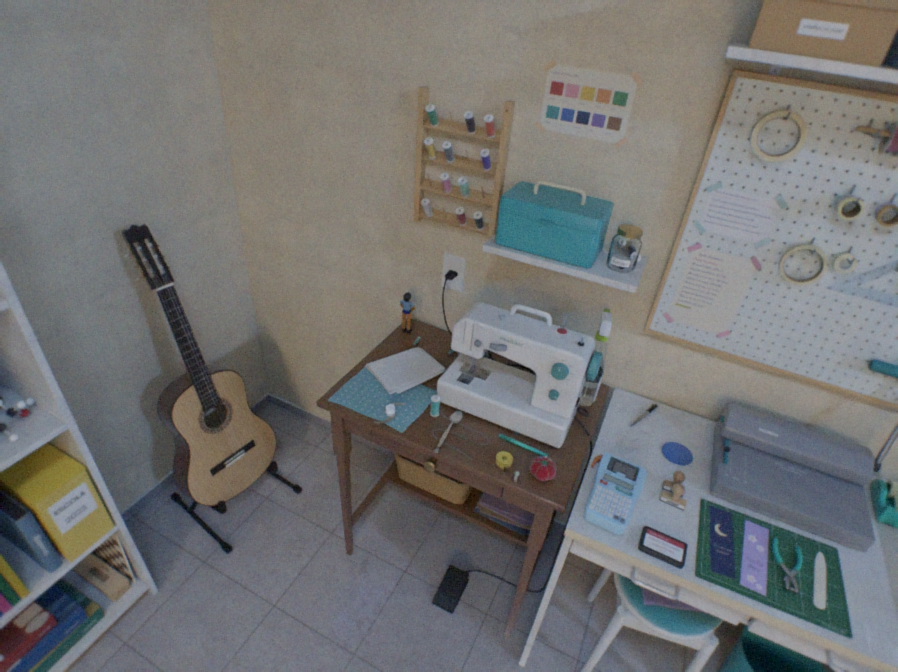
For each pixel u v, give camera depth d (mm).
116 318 1577
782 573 1045
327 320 1969
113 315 1564
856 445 1229
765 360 1273
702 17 1013
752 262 1175
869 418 1248
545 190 1281
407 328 1665
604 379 1543
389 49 1336
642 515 1148
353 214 1660
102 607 1525
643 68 1104
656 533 1092
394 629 1616
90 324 1504
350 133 1516
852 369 1189
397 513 1975
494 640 1611
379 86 1401
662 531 1117
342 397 1396
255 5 1444
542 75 1203
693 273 1249
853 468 1185
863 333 1141
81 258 1419
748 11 975
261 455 1907
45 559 1256
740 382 1356
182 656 1496
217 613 1610
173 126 1548
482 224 1433
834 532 1103
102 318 1534
